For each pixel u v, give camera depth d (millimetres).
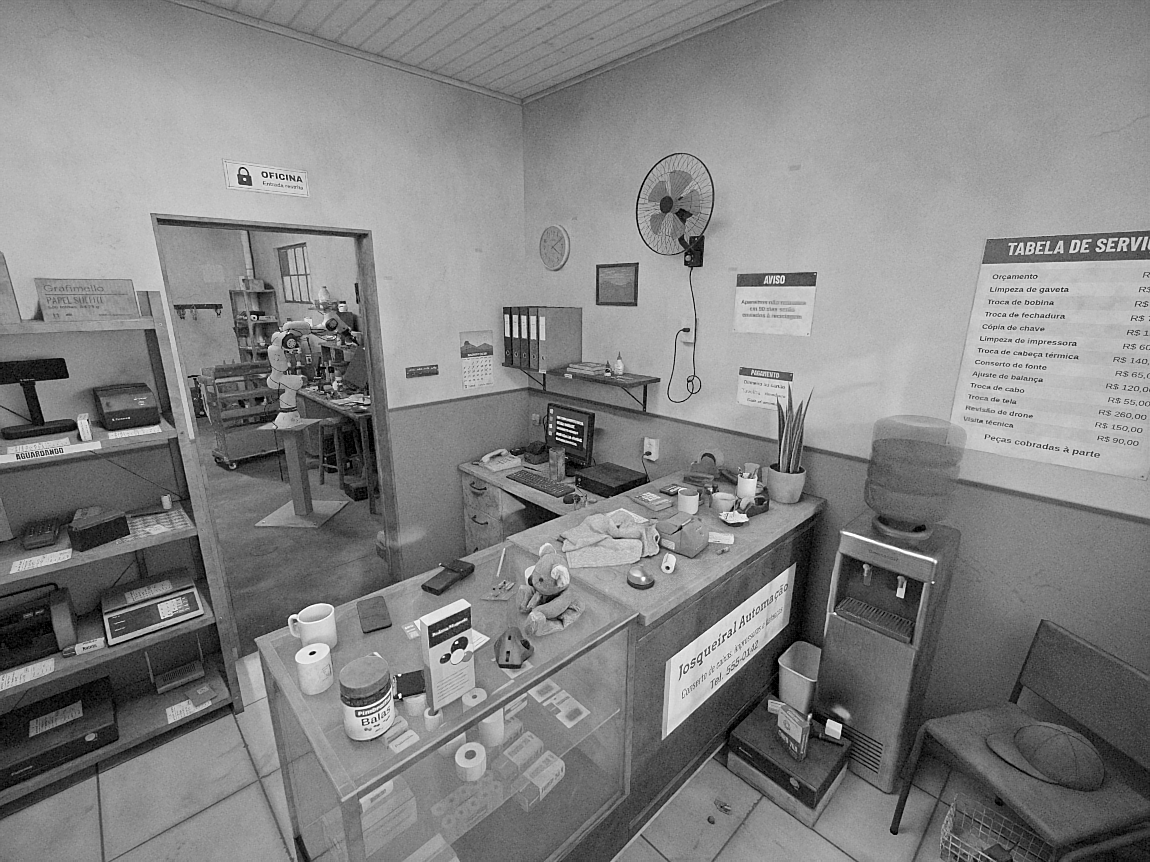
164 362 1887
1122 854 1716
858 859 1718
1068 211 1542
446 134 2852
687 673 1723
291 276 7094
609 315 2930
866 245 1942
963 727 1632
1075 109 1495
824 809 1874
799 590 2300
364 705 999
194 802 1906
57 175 1895
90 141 1935
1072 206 1535
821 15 1913
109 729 2018
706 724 1905
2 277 1638
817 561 2302
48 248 1915
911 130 1781
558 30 2281
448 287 3037
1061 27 1486
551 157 3036
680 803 1905
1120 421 1540
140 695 2274
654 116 2493
